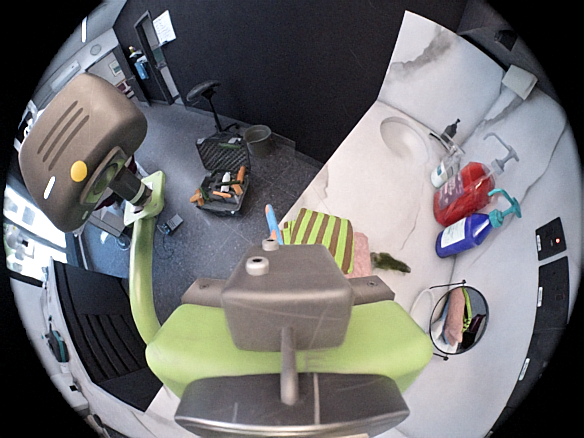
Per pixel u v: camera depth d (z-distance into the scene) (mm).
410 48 428
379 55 568
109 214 1103
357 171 563
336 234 400
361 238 422
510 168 245
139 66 1510
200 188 1424
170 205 1577
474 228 292
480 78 286
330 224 448
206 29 827
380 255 425
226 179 1434
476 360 142
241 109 1760
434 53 368
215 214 1538
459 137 623
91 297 619
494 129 336
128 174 111
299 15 525
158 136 2115
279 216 1536
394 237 469
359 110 963
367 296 62
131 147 69
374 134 656
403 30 362
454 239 364
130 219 132
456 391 126
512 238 202
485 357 124
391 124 794
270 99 1423
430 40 323
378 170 570
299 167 1761
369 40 517
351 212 500
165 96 2330
